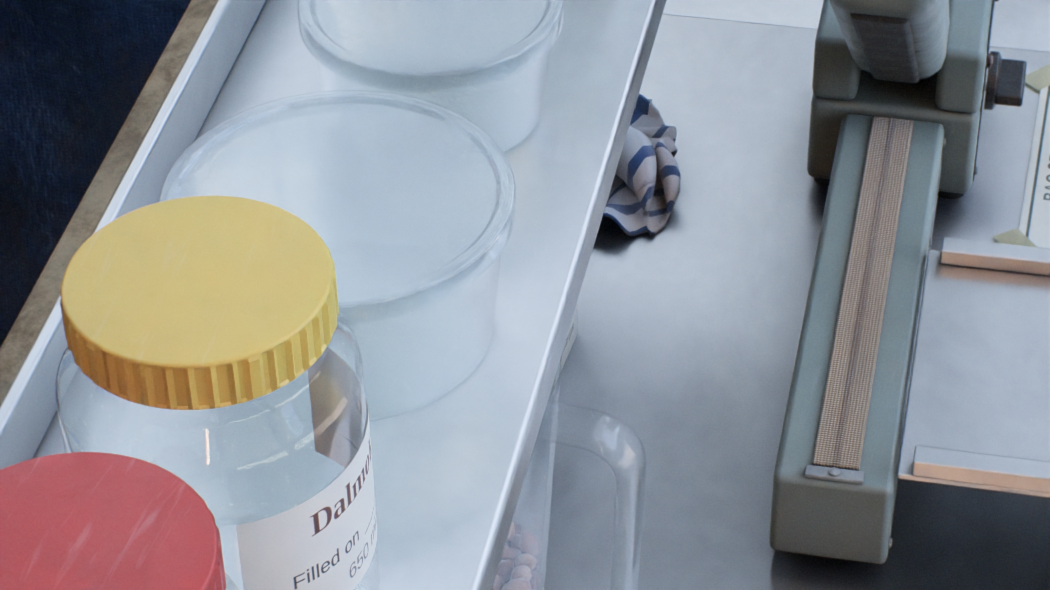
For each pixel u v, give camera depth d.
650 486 1.284
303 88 1.065
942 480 1.200
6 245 2.036
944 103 1.411
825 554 1.231
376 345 0.940
